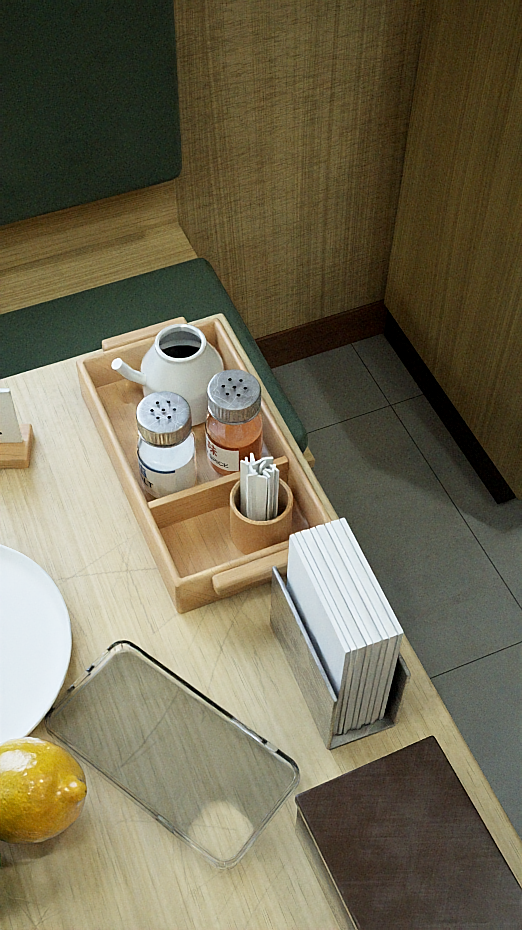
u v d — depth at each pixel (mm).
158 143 1331
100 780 718
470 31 1357
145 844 695
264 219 1616
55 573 808
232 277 1680
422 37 1468
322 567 669
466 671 1555
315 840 637
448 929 609
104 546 822
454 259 1577
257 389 796
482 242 1489
